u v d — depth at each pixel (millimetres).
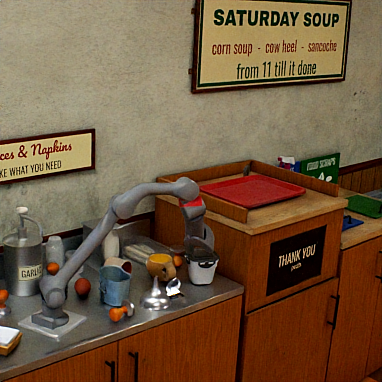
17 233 2373
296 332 2821
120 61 2590
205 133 2995
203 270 2459
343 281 2980
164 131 2830
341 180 3822
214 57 2902
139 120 2725
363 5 3574
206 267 2447
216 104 2998
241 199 2751
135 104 2691
